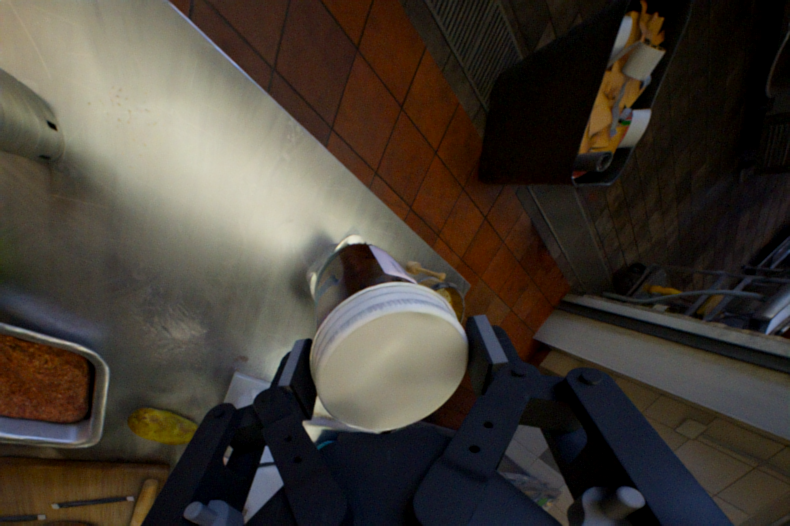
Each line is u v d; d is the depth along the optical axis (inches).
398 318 3.62
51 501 18.11
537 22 38.07
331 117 35.19
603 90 30.30
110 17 9.52
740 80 57.56
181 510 2.82
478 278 60.08
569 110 32.34
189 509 2.81
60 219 11.73
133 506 21.03
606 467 2.54
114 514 20.75
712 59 52.18
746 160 73.53
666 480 2.20
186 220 13.37
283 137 13.05
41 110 9.38
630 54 30.10
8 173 10.53
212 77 11.17
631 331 63.02
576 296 73.54
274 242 15.40
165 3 9.79
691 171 67.62
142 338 15.52
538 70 34.08
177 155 12.02
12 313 12.81
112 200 12.02
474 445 2.51
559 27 39.44
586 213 61.74
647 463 2.32
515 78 36.80
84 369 14.17
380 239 17.67
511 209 53.46
